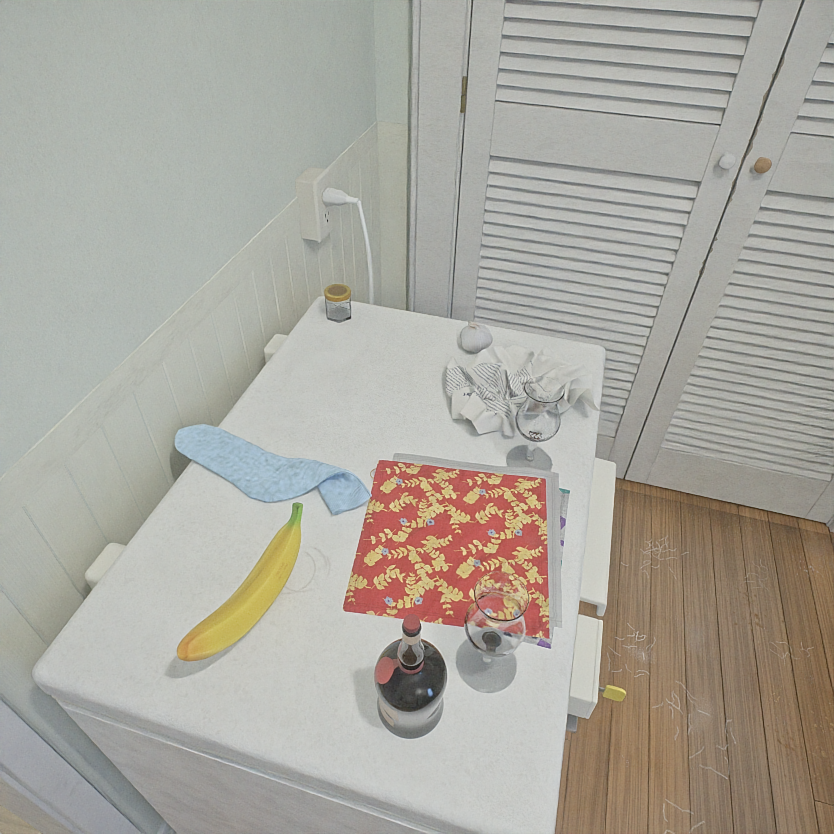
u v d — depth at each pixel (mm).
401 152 1418
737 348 1513
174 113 730
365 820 581
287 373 926
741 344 1510
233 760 589
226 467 774
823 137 1174
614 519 1794
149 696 573
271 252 1030
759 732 1367
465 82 1276
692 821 1239
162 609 638
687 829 1228
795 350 1470
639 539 1744
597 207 1386
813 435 1622
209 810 761
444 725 560
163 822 1074
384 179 1472
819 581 1655
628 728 1368
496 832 503
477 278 1581
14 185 546
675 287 1447
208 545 697
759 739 1356
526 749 546
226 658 601
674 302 1472
